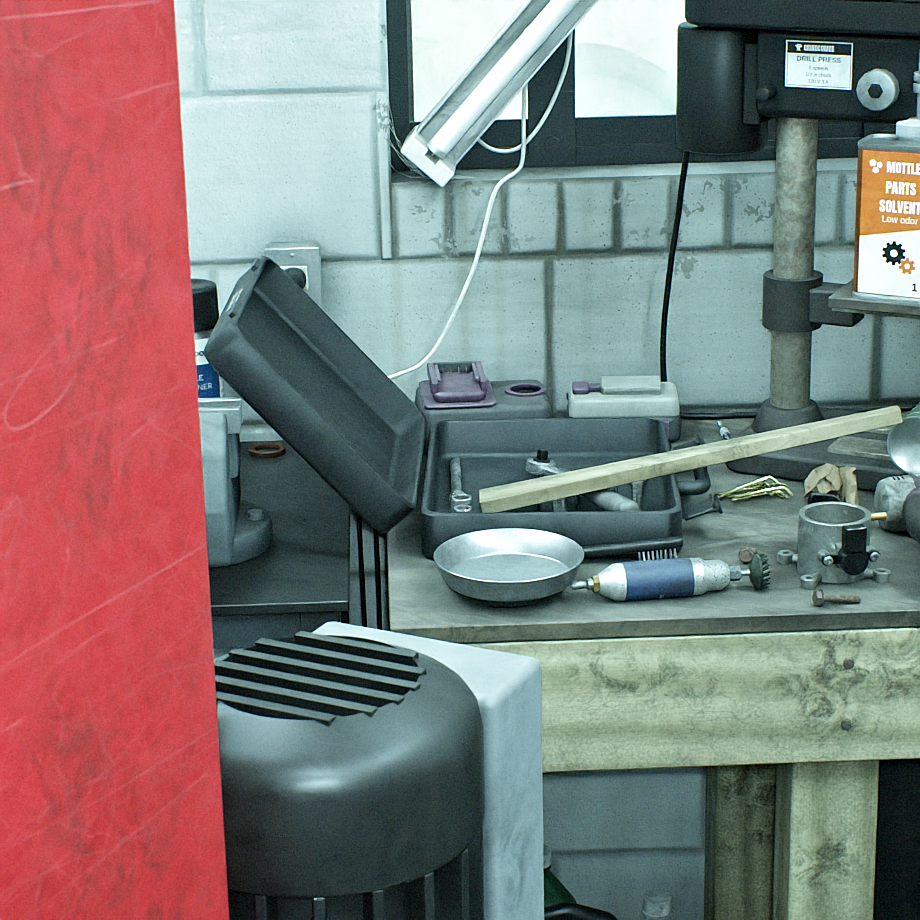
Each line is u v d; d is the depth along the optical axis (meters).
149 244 0.840
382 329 2.762
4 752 0.800
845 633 2.196
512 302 2.759
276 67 2.657
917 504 2.321
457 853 1.058
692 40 2.515
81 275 0.805
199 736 0.915
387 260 2.739
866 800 2.297
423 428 2.584
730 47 2.501
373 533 2.735
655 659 2.196
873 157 2.376
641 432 2.629
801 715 2.221
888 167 2.372
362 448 2.485
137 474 0.852
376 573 2.748
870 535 2.272
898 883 2.962
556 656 2.190
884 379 2.811
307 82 2.665
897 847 2.955
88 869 0.856
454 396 2.653
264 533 2.397
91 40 0.793
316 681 1.067
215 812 0.934
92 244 0.808
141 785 0.881
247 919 1.052
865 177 2.387
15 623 0.796
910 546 2.355
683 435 2.730
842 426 2.420
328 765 1.012
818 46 2.448
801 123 2.515
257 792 1.011
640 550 2.318
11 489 0.784
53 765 0.827
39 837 0.825
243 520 2.414
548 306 2.766
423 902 1.048
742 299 2.770
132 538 0.854
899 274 2.400
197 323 2.630
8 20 0.751
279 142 2.685
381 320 2.758
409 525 2.447
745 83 2.510
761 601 2.219
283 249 2.677
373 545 2.850
